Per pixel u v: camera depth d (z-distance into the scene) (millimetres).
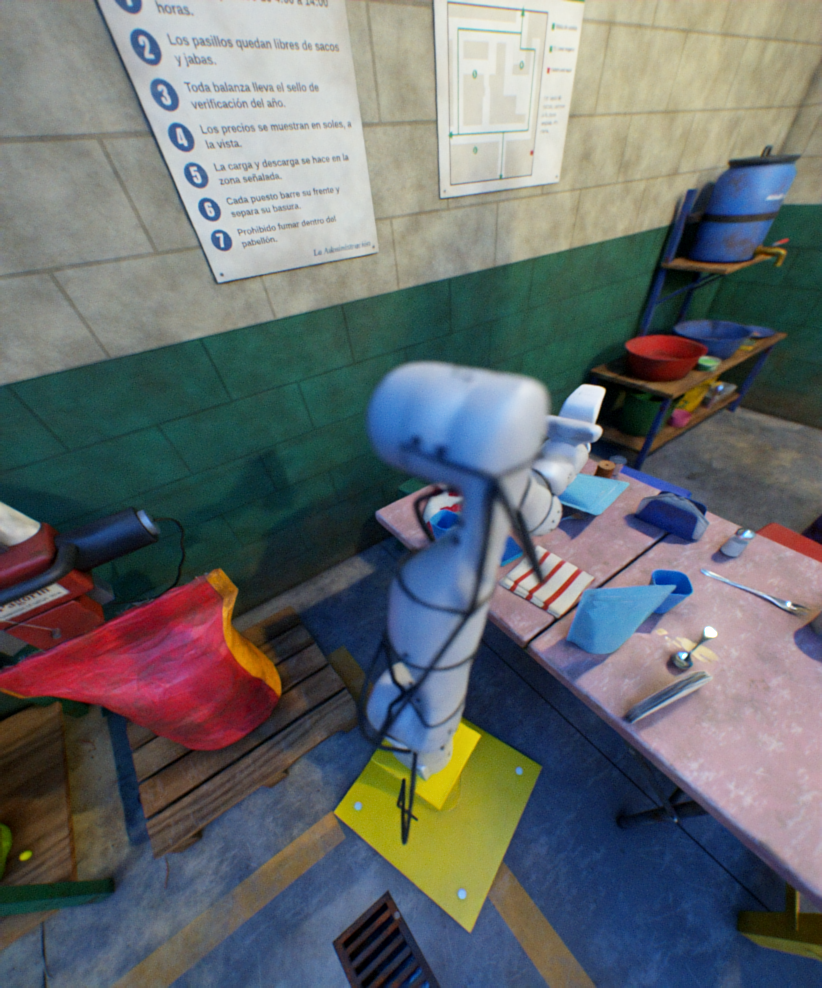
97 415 959
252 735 1223
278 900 1006
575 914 950
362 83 879
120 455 1040
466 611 316
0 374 819
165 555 1295
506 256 1378
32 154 681
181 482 1180
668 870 996
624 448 2207
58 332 832
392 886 1010
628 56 1203
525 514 462
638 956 894
